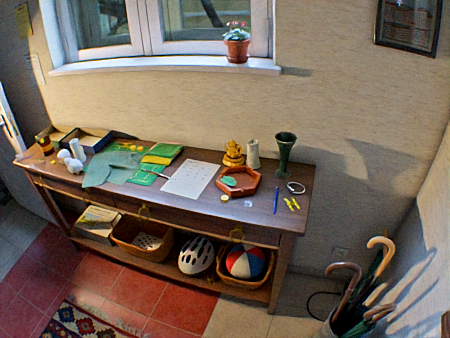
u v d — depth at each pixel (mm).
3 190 2351
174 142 1249
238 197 957
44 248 1775
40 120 1491
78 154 1146
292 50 834
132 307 1442
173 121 1175
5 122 1294
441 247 686
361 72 800
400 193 1032
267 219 870
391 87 790
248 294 1332
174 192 990
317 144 1029
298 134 1029
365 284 860
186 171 1085
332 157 1042
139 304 1462
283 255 968
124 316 1388
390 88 794
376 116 875
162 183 1033
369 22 685
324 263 1484
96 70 1082
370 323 709
